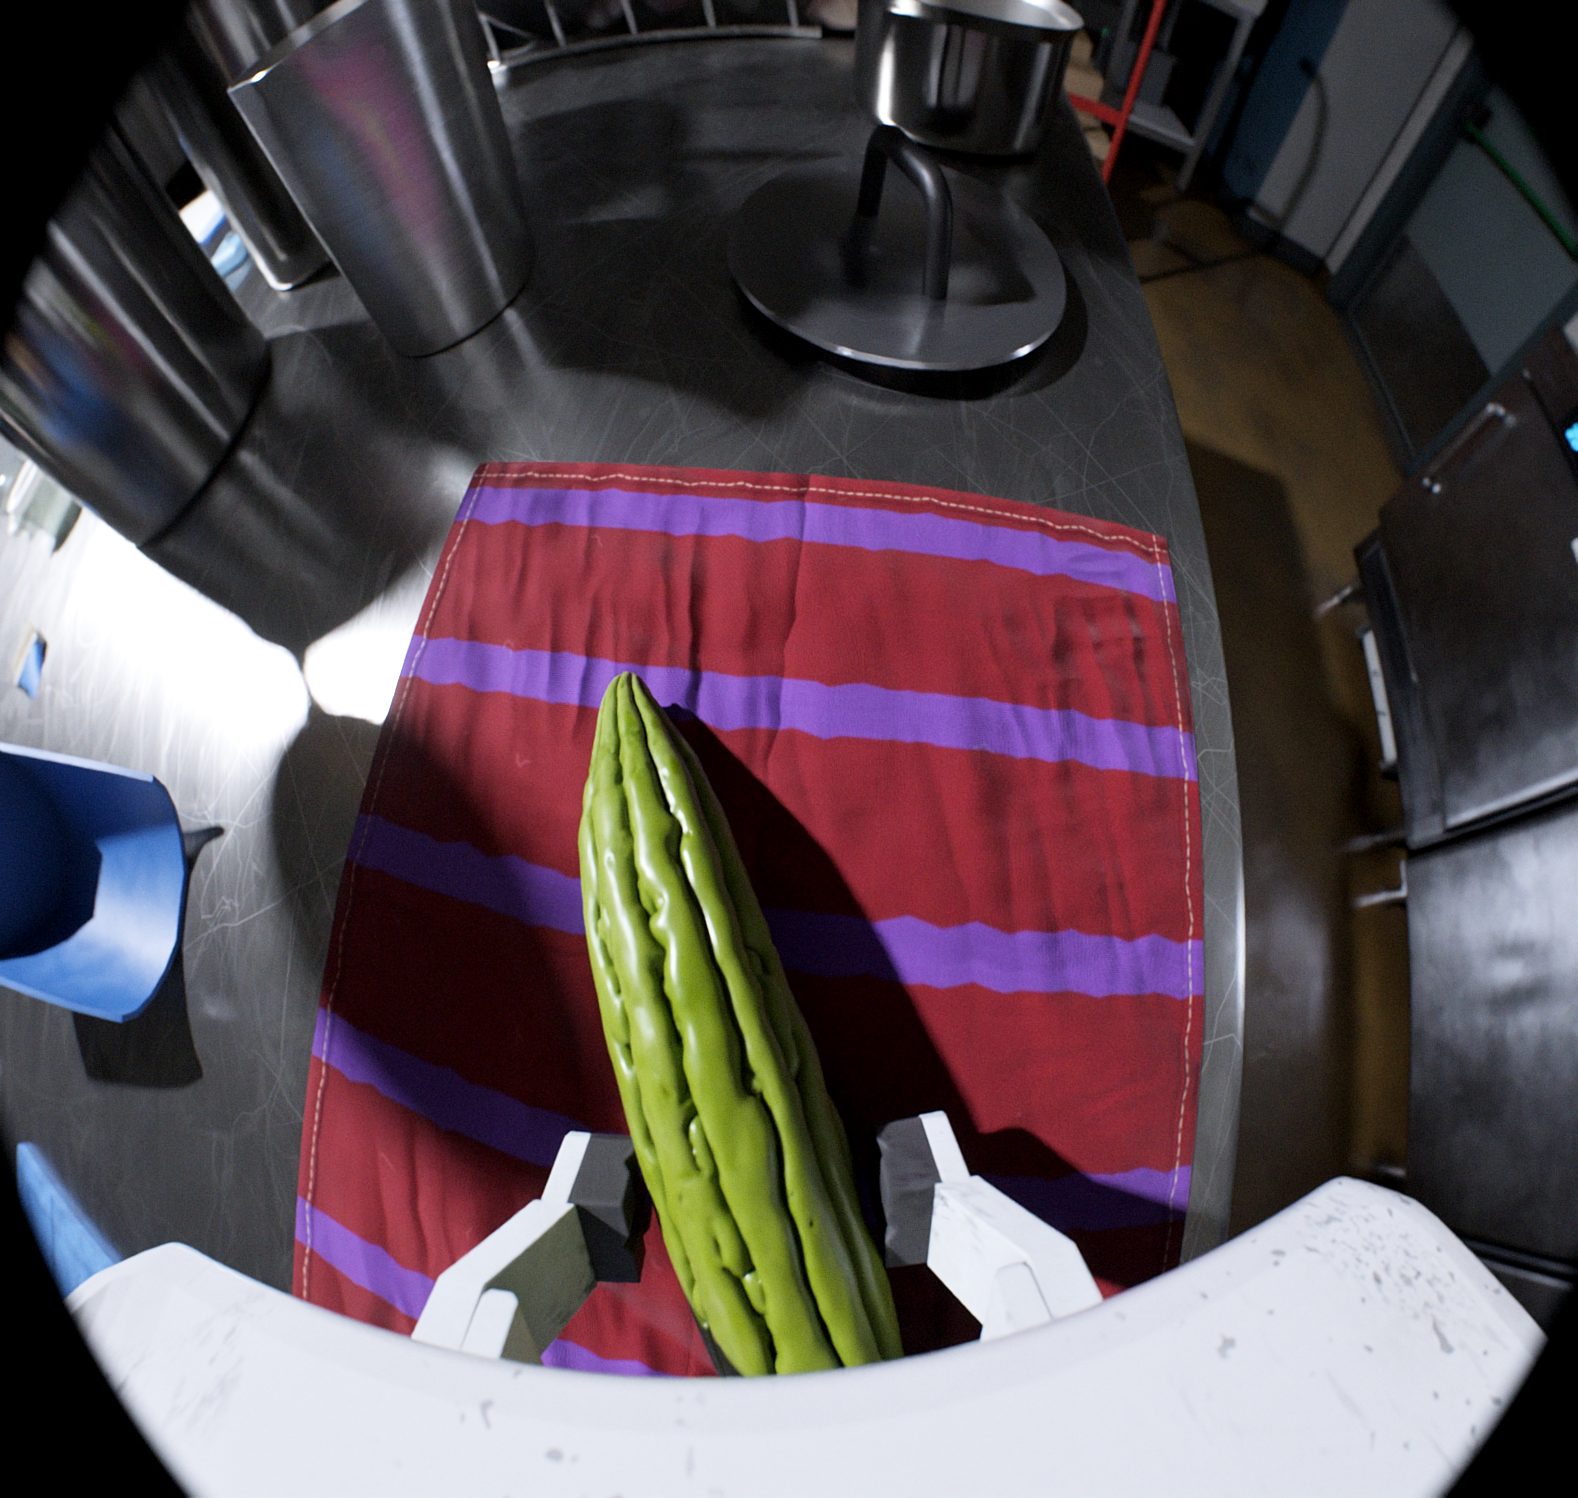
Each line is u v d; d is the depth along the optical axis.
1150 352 0.181
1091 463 0.162
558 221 0.203
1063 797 0.130
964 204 0.193
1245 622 1.191
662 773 0.103
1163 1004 0.115
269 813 0.125
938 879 0.124
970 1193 0.076
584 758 0.131
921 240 0.188
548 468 0.157
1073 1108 0.110
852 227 0.190
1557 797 0.524
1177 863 0.126
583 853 0.100
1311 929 0.978
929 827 0.128
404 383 0.174
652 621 0.142
